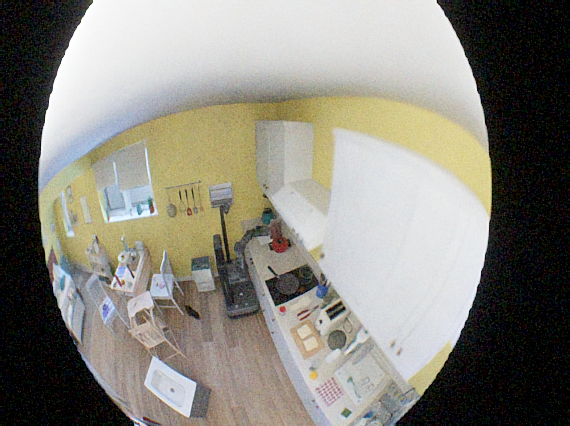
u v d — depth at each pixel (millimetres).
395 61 185
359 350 641
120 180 1440
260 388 950
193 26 179
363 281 572
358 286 603
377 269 484
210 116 1825
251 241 2006
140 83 318
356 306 589
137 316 1305
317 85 762
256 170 2244
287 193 1287
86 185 1019
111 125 593
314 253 1551
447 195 149
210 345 1417
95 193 1195
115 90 228
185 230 2118
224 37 260
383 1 51
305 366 681
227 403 701
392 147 380
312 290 1316
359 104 793
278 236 1951
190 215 2090
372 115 709
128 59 150
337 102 993
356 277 624
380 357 458
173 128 1672
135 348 782
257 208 2459
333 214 800
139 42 128
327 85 715
